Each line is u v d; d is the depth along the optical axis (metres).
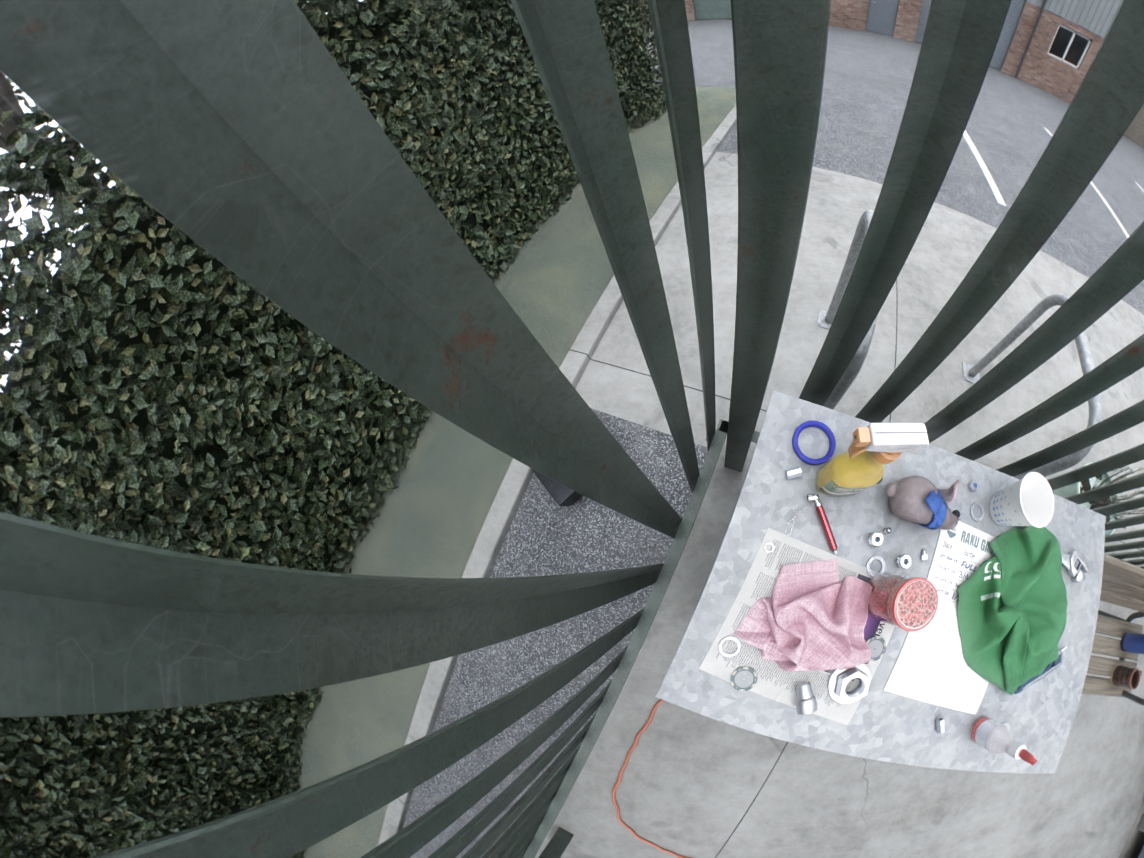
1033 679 0.268
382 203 0.087
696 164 0.324
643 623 0.941
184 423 0.568
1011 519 0.355
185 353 0.622
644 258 0.297
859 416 0.767
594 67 0.139
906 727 0.319
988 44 0.099
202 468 0.658
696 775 0.971
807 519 0.481
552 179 2.252
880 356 1.507
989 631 0.327
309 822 0.064
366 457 1.536
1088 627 0.265
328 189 0.068
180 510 0.579
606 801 0.959
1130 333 1.124
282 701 1.025
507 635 0.253
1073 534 0.340
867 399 1.443
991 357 1.178
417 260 0.112
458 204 1.757
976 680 0.312
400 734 1.140
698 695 0.410
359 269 0.093
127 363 0.337
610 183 0.215
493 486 1.595
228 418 0.788
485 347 0.170
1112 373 0.247
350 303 0.092
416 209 0.097
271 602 0.077
